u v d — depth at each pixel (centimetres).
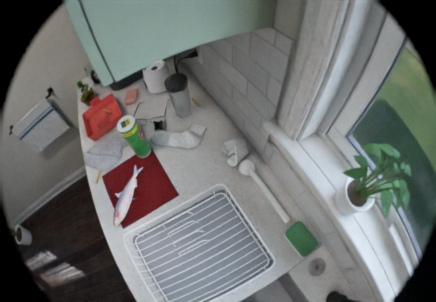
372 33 20.3
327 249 56.1
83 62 94.7
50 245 136.3
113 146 75.9
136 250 54.7
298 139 48.3
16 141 91.2
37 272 118.1
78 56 88.8
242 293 52.2
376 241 35.6
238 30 30.7
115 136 78.8
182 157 74.0
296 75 34.7
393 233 32.3
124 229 62.2
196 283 54.0
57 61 80.1
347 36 21.2
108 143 76.2
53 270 123.7
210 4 23.8
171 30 24.8
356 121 36.6
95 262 133.8
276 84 42.9
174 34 25.7
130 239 60.6
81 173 168.2
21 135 87.2
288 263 55.8
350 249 44.9
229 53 53.1
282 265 55.6
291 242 56.8
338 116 40.6
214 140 76.8
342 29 20.7
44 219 148.9
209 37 29.4
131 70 26.9
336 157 46.5
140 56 25.8
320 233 56.6
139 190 68.6
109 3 15.9
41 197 149.8
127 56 24.4
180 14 23.1
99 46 20.3
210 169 71.5
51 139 111.7
